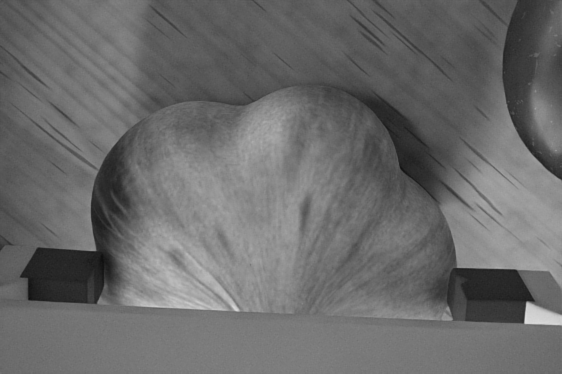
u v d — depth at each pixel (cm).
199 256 17.4
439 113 19.9
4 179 20.9
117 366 11.9
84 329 12.7
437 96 19.8
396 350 12.6
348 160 17.6
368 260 17.8
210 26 19.5
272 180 17.5
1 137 20.5
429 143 20.2
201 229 17.4
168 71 19.9
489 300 17.0
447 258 18.8
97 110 20.2
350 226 17.6
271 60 19.7
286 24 19.4
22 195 21.0
